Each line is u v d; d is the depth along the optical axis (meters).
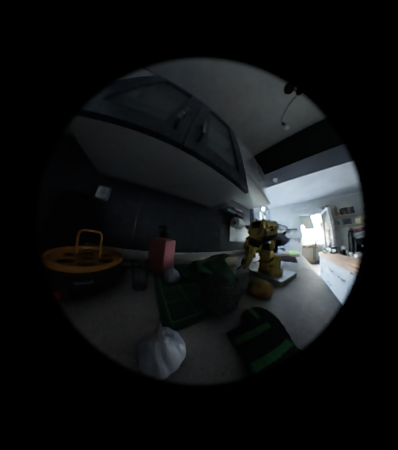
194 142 0.201
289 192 1.790
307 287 0.121
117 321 0.054
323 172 0.765
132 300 0.104
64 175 0.134
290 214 2.424
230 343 0.052
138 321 0.068
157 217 0.413
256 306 0.116
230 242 0.732
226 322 0.088
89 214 0.211
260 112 0.490
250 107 0.474
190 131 0.199
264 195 0.645
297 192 1.663
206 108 0.322
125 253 0.289
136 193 0.359
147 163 0.233
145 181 0.339
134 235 0.338
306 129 0.392
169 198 0.462
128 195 0.335
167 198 0.455
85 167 0.198
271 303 0.113
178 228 0.473
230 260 0.378
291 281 0.178
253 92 0.317
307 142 0.434
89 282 0.065
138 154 0.192
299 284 0.148
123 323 0.055
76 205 0.178
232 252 0.706
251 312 0.099
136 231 0.345
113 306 0.073
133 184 0.351
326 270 0.488
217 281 0.135
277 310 0.090
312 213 1.723
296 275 0.207
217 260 0.371
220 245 0.652
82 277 0.058
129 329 0.051
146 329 0.060
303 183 1.284
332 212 1.148
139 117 0.109
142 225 0.365
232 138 0.417
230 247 0.726
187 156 0.212
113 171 0.245
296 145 0.557
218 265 0.340
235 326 0.078
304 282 0.148
